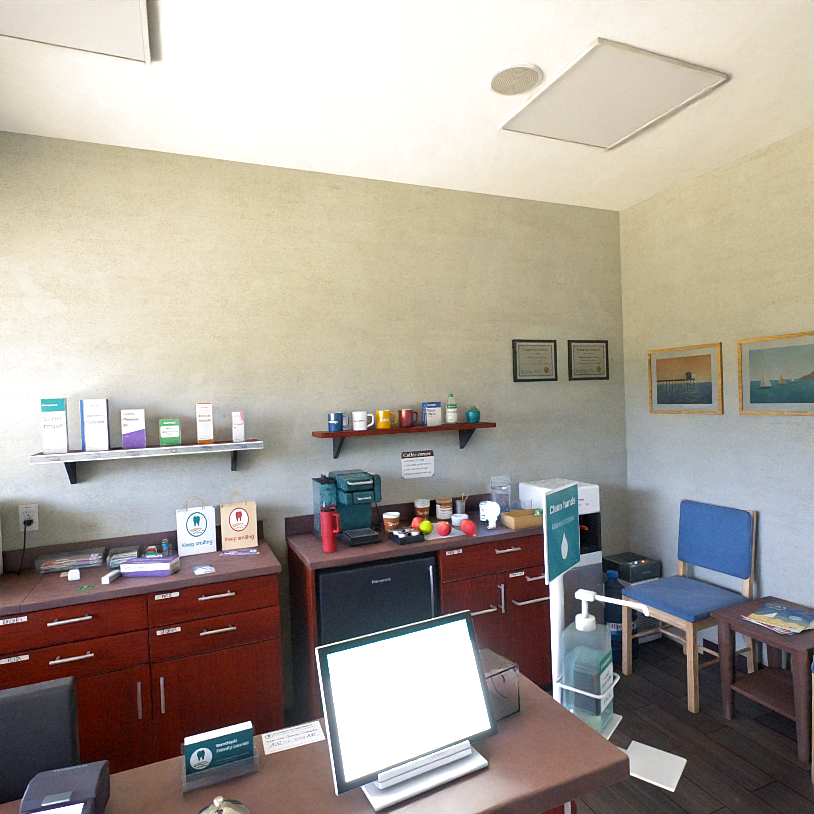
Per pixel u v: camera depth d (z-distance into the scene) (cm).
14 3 157.8
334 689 72.2
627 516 368.5
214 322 265.1
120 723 205.0
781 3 172.1
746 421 289.7
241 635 222.1
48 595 199.5
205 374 263.5
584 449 354.1
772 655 269.7
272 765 76.9
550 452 343.5
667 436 336.8
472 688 79.8
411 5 166.9
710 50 194.8
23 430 234.7
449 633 81.6
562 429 347.1
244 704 222.6
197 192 261.9
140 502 252.5
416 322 307.1
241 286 270.0
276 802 69.7
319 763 77.0
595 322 357.5
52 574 225.2
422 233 308.5
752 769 222.6
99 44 176.8
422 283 308.6
